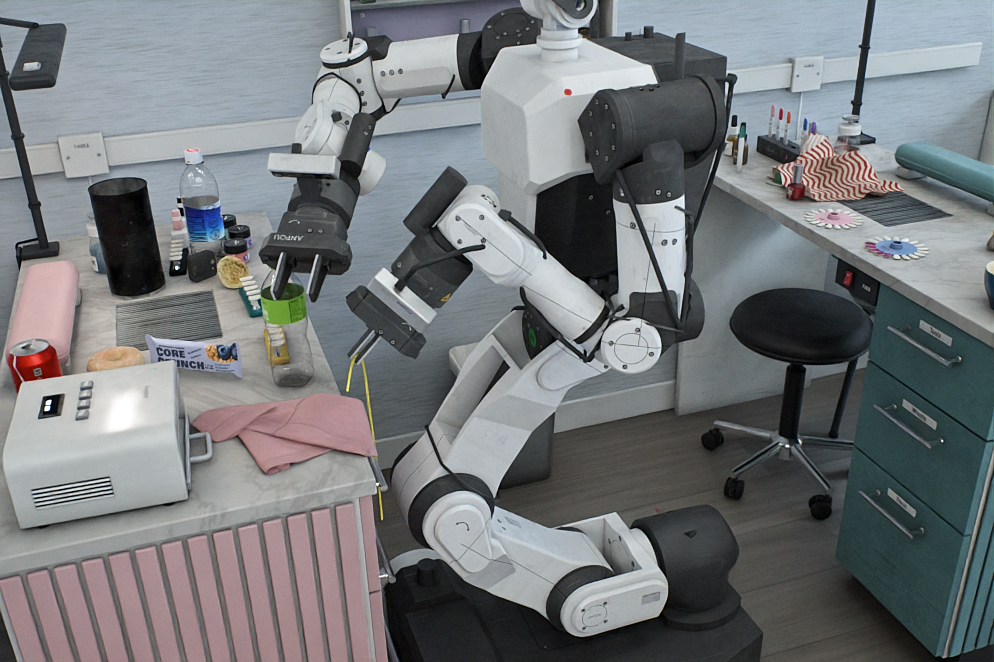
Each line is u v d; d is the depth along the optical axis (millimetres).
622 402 2831
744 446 2719
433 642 1833
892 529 1982
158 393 1311
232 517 1268
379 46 1616
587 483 2586
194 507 1268
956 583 1844
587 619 1755
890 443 1942
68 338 1584
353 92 1582
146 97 2084
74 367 1608
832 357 2264
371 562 1380
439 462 1574
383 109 1676
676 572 1822
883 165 2416
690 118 1210
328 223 1336
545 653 1832
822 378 3034
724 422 2657
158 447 1232
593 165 1271
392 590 1968
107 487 1232
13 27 1950
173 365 1379
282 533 1301
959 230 2034
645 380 2840
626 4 2340
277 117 2189
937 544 1862
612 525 1891
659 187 1227
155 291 1851
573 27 1336
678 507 2487
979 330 1663
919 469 1874
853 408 2878
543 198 1387
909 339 1786
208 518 1258
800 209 2164
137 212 1776
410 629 1867
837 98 2643
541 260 1304
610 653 1828
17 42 1963
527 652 1835
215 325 1733
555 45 1363
